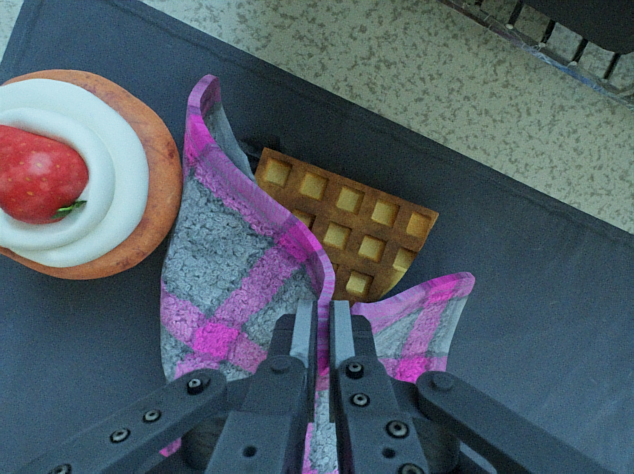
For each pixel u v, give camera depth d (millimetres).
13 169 107
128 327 189
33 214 113
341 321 120
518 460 70
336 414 98
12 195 108
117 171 124
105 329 188
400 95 193
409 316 169
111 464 68
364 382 90
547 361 212
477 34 193
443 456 88
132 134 127
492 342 208
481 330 207
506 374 210
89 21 176
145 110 139
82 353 188
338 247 182
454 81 194
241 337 164
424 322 182
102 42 177
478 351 208
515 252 205
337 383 98
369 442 67
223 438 68
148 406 82
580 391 216
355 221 179
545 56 163
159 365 192
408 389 96
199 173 136
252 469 62
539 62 198
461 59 194
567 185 205
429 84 193
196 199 139
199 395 85
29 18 173
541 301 209
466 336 206
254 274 154
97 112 122
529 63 197
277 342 116
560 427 216
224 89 184
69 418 191
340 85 189
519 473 70
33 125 114
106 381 191
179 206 147
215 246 145
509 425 78
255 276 155
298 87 187
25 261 135
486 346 208
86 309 187
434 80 193
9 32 174
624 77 203
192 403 83
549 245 206
